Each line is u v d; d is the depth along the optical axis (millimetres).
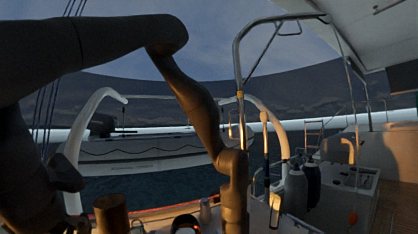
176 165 1440
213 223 459
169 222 462
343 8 668
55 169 125
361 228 591
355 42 1035
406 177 1065
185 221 450
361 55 1270
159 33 212
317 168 892
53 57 83
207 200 480
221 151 411
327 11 735
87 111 776
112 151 1156
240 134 731
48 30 72
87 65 129
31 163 82
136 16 178
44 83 83
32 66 66
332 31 895
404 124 1429
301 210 741
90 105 825
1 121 61
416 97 1042
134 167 1231
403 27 620
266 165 659
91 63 132
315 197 843
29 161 79
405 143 1153
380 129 1927
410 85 1086
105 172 1121
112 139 1317
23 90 63
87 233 135
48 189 100
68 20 91
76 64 112
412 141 1060
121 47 159
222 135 1831
